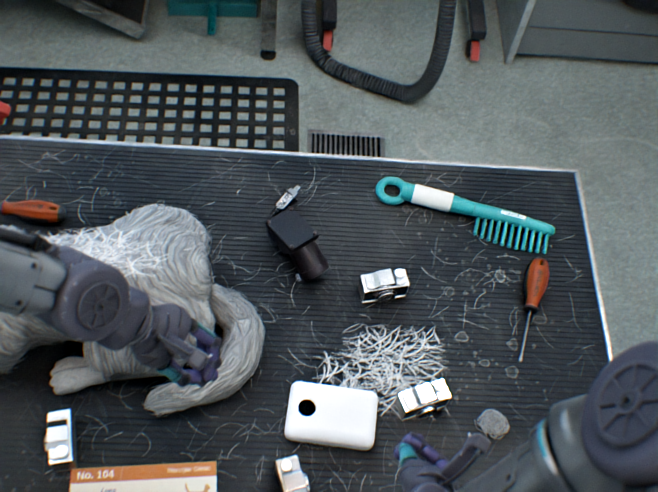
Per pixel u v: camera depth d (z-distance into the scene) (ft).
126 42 7.255
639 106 7.392
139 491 2.734
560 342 3.172
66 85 6.935
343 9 7.718
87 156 3.440
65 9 7.402
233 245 3.276
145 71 7.095
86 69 7.048
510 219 3.400
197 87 7.028
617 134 7.190
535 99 7.325
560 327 3.210
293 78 7.203
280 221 3.171
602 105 7.358
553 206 3.516
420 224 3.406
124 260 2.718
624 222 6.690
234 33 7.429
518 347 3.148
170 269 2.726
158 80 7.028
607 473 1.460
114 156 3.455
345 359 3.055
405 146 6.909
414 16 7.753
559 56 7.640
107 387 2.920
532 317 3.223
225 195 3.397
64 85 6.933
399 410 2.940
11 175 3.356
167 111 6.883
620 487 1.581
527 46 7.464
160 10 7.500
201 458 2.813
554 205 3.519
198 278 2.768
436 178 3.540
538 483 1.679
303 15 7.041
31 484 2.721
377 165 3.549
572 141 7.102
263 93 7.081
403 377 3.040
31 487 2.713
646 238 6.624
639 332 6.159
